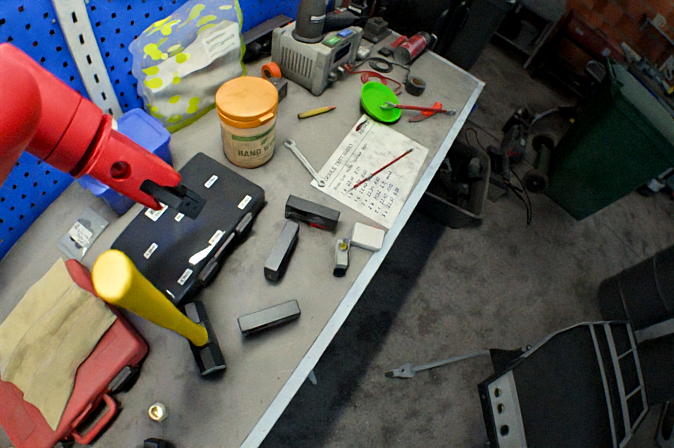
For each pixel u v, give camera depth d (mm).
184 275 528
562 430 718
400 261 1693
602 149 1611
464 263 1767
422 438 1289
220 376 512
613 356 857
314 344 574
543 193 2201
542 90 3013
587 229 2150
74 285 443
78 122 225
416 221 1830
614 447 700
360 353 1432
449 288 1676
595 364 838
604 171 1702
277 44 792
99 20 437
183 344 522
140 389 466
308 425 1238
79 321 422
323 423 1254
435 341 1525
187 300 545
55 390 364
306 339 575
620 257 2112
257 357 542
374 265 672
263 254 634
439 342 1526
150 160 289
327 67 800
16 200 469
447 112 939
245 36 831
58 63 413
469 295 1680
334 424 1260
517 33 3006
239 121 580
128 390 459
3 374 329
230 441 463
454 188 1800
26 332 382
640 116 1291
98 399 412
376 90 892
